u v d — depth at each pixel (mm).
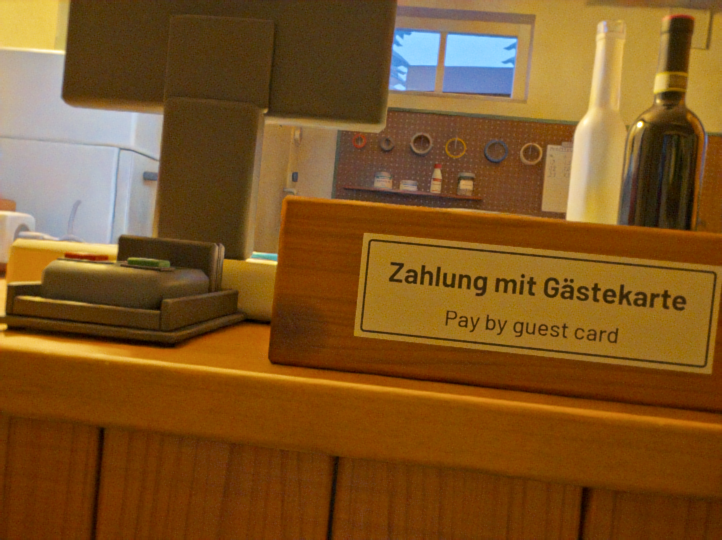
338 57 639
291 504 402
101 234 1009
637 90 3026
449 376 392
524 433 354
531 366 388
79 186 1011
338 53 639
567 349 386
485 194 3063
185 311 451
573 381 386
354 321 396
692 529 382
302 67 643
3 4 1421
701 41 2977
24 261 618
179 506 408
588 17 3039
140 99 657
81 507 413
